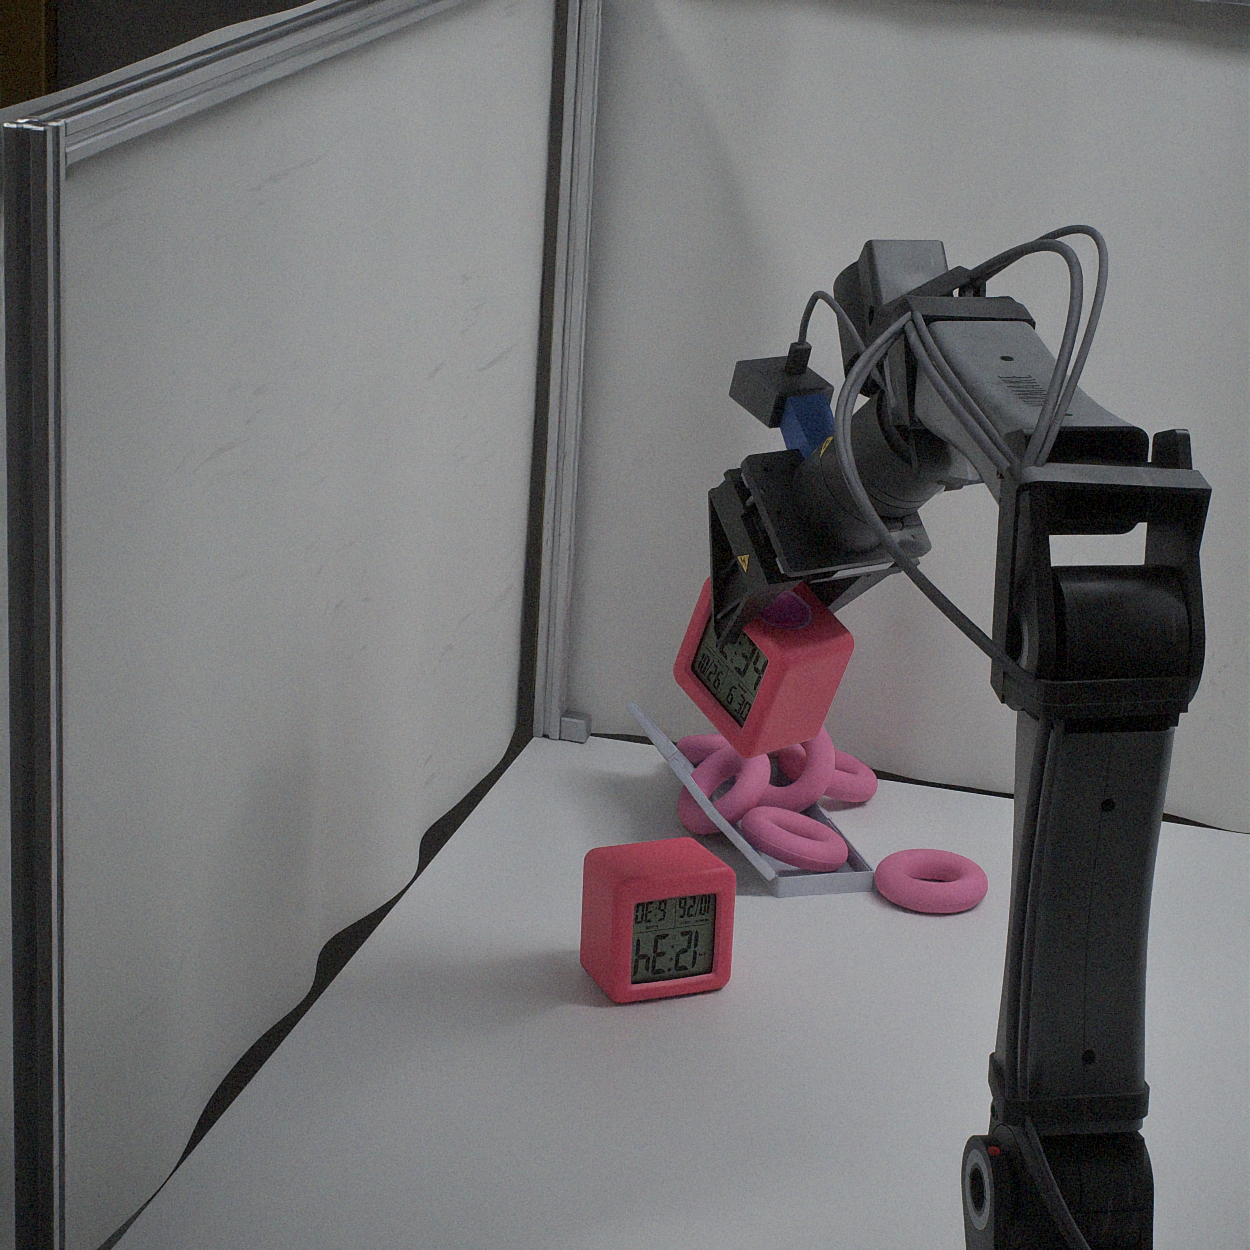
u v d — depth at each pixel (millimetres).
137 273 1473
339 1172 1669
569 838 2110
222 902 1724
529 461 2217
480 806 2154
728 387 2191
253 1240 1598
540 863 2068
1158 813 1391
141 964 1583
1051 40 2059
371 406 1844
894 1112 1767
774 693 1753
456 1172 1676
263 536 1701
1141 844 1395
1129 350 2114
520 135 2063
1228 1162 1734
